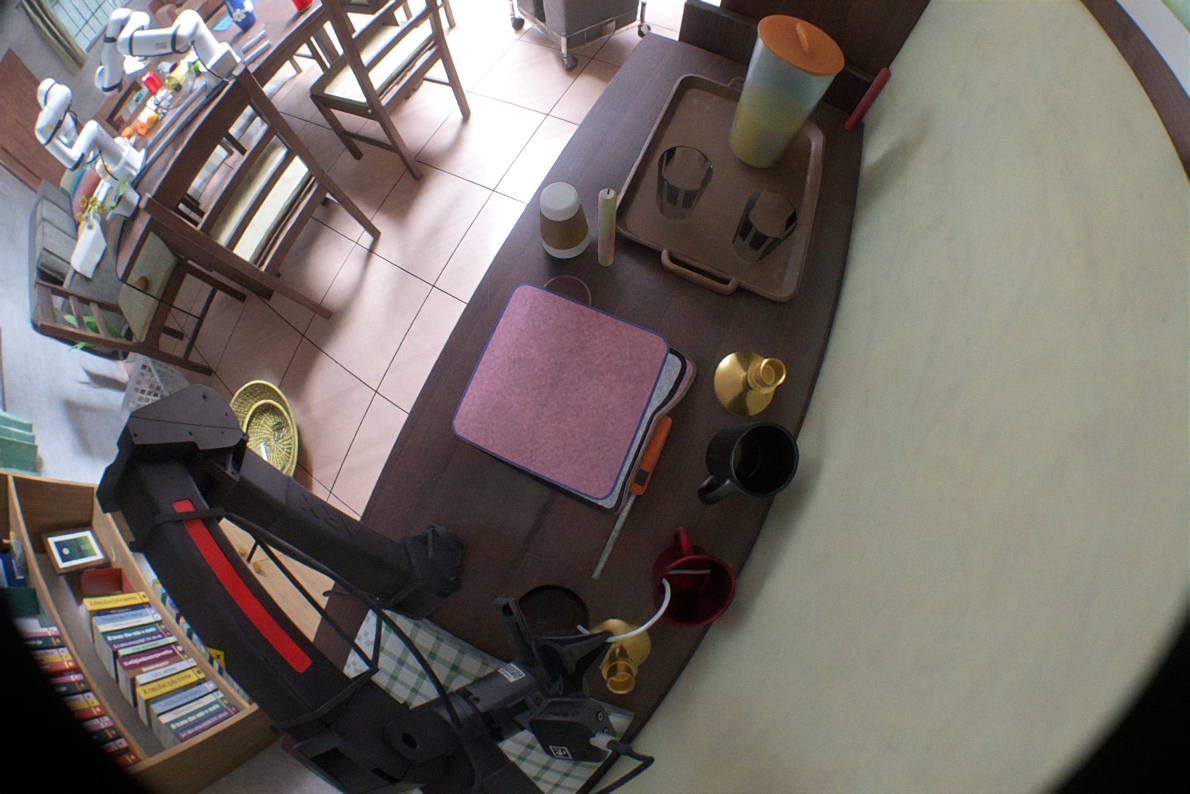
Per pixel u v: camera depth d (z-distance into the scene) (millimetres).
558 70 1776
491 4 2001
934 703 91
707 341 526
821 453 408
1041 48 168
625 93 666
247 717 286
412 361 1332
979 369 213
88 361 949
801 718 171
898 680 128
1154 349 62
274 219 1000
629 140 631
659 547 442
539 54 1820
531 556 437
